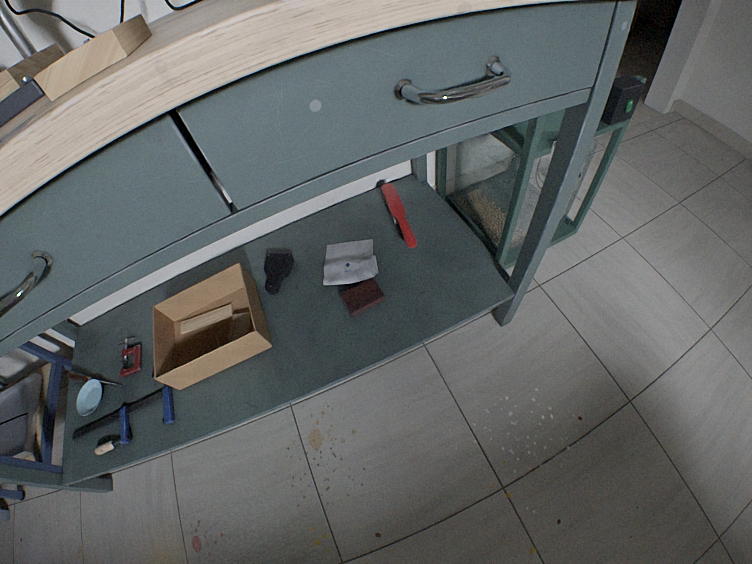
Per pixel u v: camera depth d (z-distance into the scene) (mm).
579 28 252
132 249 258
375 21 174
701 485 538
